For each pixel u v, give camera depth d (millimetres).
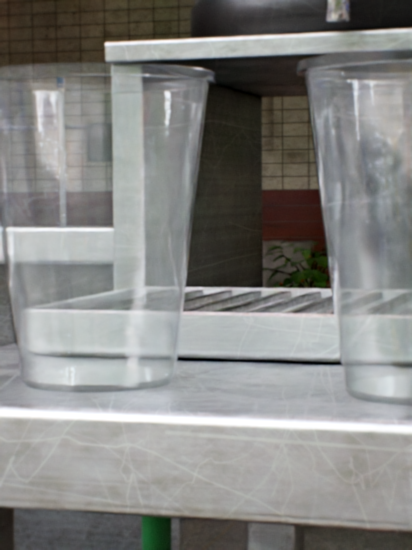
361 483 445
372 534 3484
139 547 1146
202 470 461
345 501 447
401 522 442
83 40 5268
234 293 766
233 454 457
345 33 748
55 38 5301
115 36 5229
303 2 779
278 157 5073
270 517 455
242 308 658
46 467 477
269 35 761
